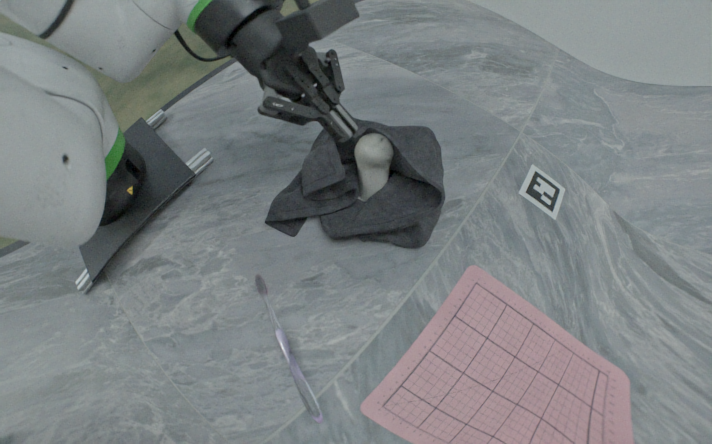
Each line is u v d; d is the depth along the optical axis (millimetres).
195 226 440
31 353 326
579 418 258
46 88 217
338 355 344
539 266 383
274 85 337
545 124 531
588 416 259
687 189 434
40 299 370
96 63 282
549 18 705
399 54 648
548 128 525
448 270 391
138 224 414
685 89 611
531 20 760
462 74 608
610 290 342
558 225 414
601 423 256
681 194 429
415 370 327
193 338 355
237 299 383
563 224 414
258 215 445
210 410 303
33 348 330
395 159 399
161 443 267
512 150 493
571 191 445
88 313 359
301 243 420
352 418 303
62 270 399
